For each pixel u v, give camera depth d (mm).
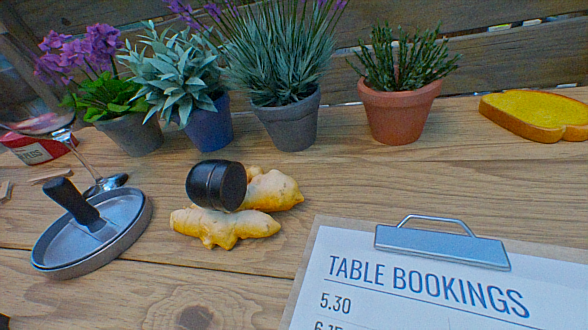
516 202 249
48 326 241
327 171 341
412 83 308
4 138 519
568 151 289
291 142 378
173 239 296
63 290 270
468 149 322
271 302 217
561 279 187
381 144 366
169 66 338
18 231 367
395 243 226
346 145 381
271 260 250
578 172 264
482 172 287
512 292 186
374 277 212
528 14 441
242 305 220
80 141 603
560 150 292
